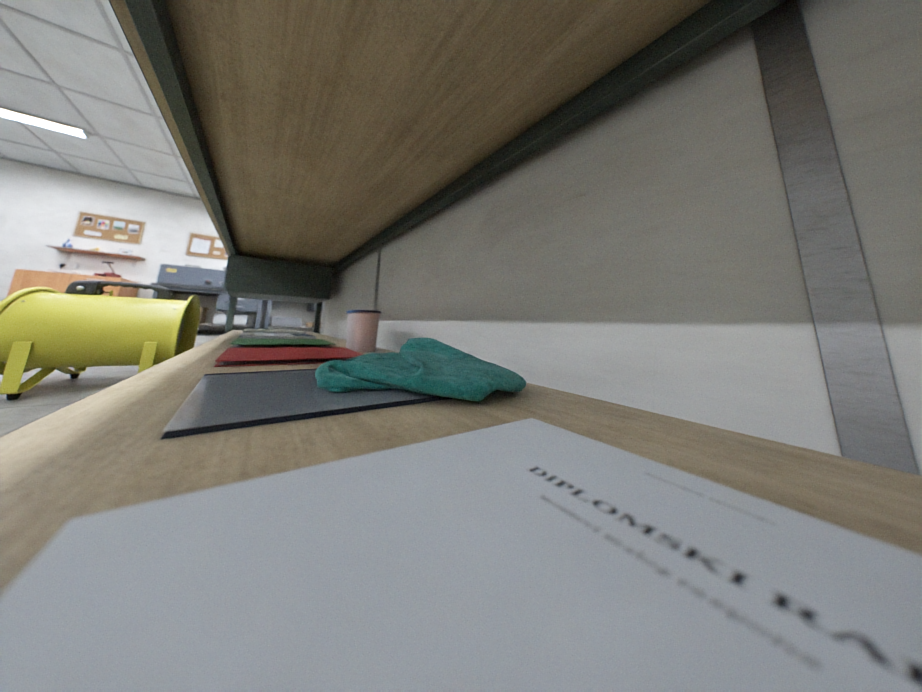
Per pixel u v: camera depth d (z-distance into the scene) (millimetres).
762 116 293
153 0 291
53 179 3059
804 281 257
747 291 286
